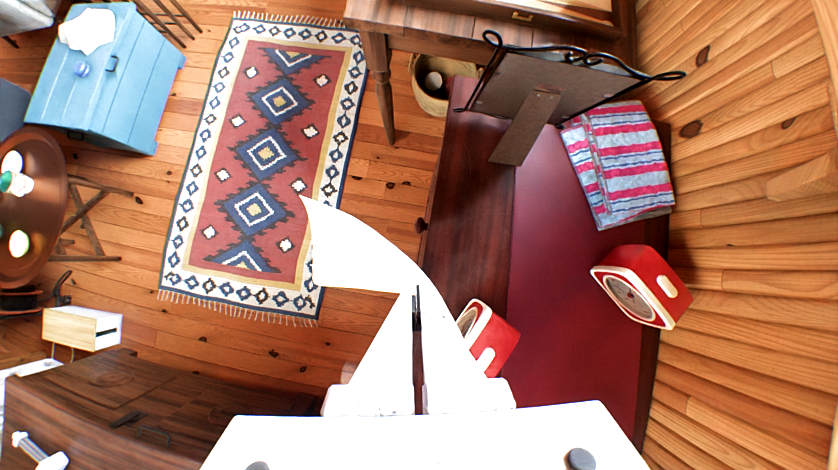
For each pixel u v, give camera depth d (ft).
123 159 3.986
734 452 0.889
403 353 0.352
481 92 1.131
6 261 2.600
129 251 3.832
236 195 3.980
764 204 0.991
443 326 0.412
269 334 3.792
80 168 3.939
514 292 1.379
